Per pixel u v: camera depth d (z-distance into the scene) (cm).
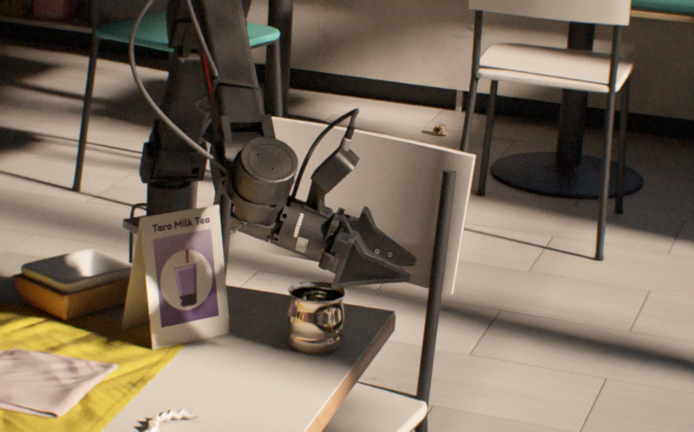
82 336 211.2
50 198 497.8
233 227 199.5
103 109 588.8
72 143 549.7
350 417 262.5
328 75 626.0
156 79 630.5
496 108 610.8
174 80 228.5
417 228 268.7
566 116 537.4
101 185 511.6
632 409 384.4
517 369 401.4
